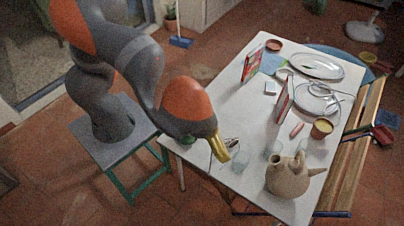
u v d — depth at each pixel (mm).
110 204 1648
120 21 695
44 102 2242
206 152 1079
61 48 2781
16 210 1617
